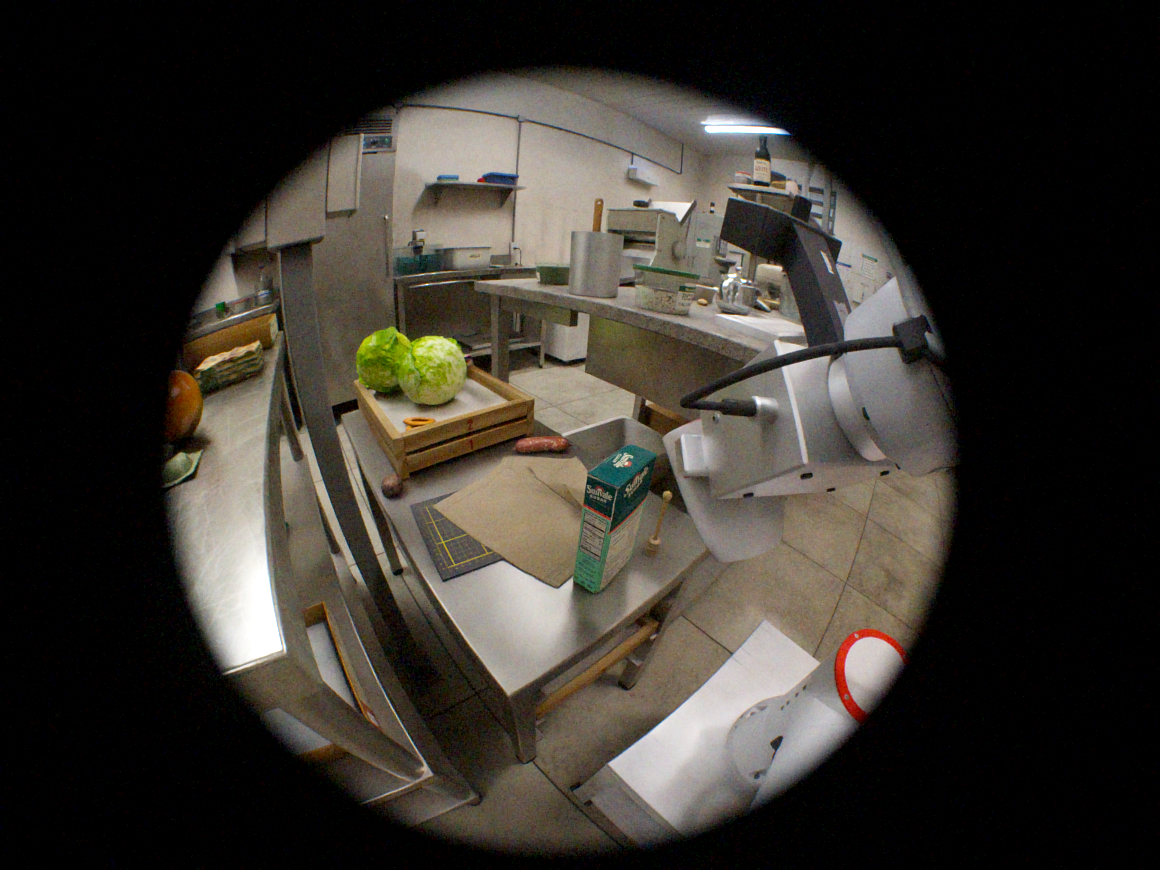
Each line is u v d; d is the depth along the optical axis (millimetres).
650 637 678
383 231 1625
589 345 758
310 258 332
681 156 3438
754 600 1127
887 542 1344
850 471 135
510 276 2413
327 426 457
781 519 224
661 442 1356
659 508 611
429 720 740
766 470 142
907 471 95
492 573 474
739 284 645
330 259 1510
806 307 148
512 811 551
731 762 298
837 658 224
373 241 1620
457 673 878
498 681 342
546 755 694
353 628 445
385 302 1867
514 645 383
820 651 905
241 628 103
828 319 135
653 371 652
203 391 330
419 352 685
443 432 647
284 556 170
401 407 758
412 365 683
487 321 3161
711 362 552
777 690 385
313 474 1597
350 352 1868
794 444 124
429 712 761
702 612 1096
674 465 257
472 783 605
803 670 405
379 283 1781
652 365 649
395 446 593
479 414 682
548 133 2420
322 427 452
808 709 220
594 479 373
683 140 3207
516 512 576
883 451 106
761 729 290
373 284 1760
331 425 461
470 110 1895
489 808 551
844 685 199
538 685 358
